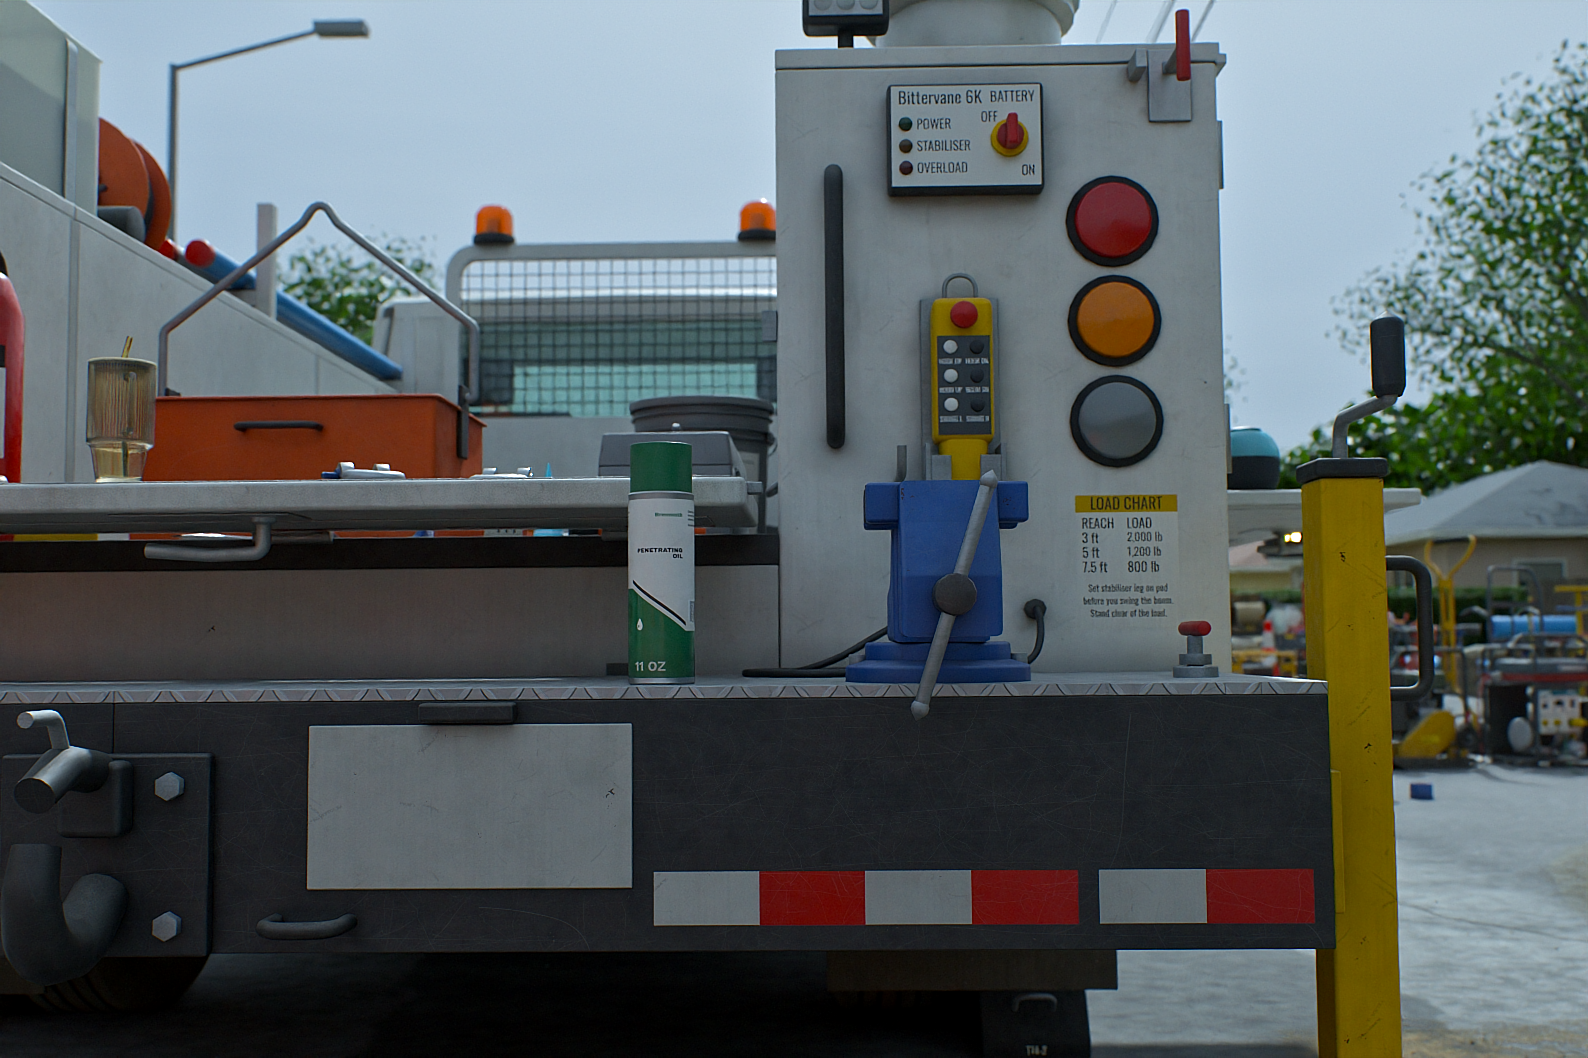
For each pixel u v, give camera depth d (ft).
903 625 4.622
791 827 4.836
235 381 11.365
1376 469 5.368
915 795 4.835
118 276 9.498
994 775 4.833
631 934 4.825
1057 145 6.628
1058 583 6.504
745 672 6.024
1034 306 6.584
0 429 7.182
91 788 4.683
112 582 6.593
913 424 6.562
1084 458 6.536
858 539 6.535
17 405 7.291
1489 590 30.826
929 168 6.515
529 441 17.600
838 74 6.670
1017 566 6.512
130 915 4.811
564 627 6.537
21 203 8.359
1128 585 6.495
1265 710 4.828
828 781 4.843
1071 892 4.802
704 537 6.550
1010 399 6.560
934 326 6.391
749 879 4.827
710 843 4.839
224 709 4.900
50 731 4.526
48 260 8.643
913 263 6.608
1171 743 4.828
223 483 5.527
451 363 17.613
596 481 5.493
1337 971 5.272
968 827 4.824
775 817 4.840
